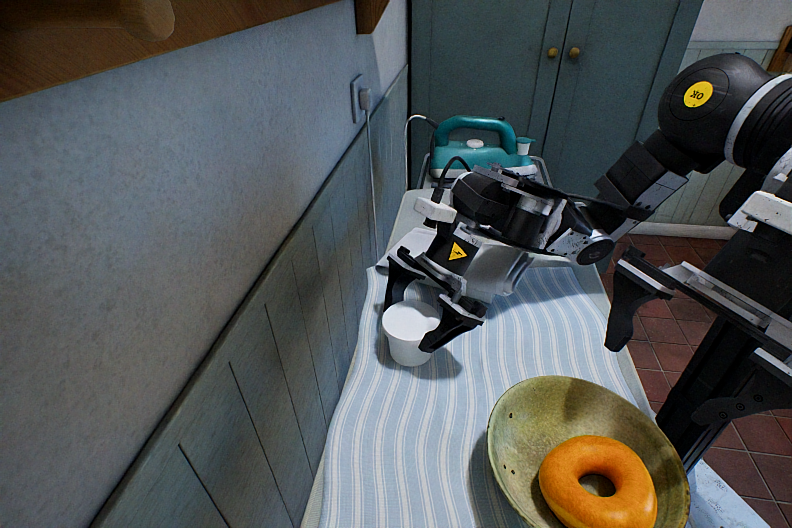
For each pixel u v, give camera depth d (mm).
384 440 464
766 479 1278
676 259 2212
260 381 527
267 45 489
